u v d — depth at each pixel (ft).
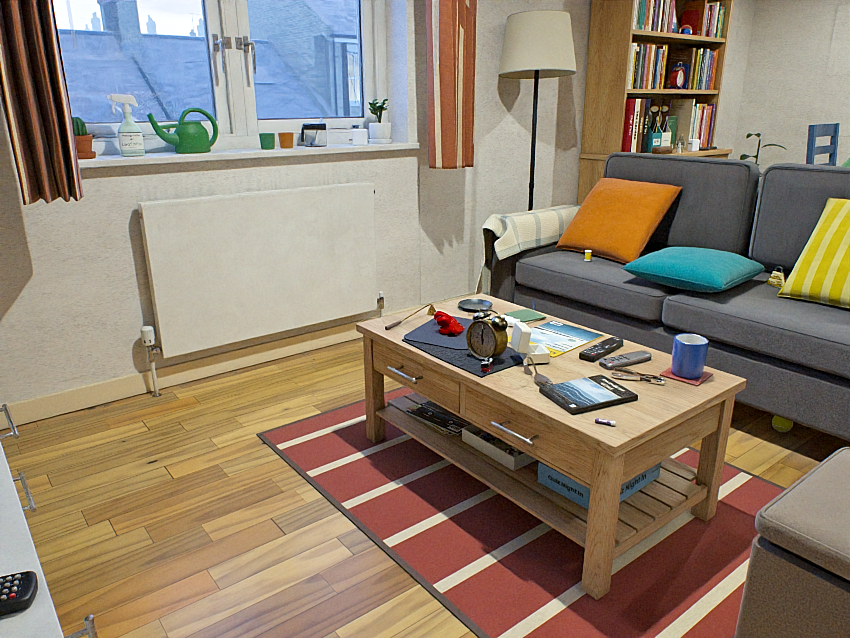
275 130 9.259
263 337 9.304
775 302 7.254
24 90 6.082
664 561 5.298
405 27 9.482
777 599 3.843
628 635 4.568
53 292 7.473
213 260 8.301
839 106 14.093
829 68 14.095
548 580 5.092
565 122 12.062
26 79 5.948
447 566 5.248
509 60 10.094
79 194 6.549
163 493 6.263
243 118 8.845
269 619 4.739
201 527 5.762
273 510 5.998
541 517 5.233
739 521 5.796
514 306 7.351
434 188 10.542
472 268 11.537
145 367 8.358
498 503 6.065
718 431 5.507
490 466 5.947
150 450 7.033
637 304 7.869
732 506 6.010
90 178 7.409
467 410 5.699
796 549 3.688
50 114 6.189
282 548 5.489
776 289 7.671
